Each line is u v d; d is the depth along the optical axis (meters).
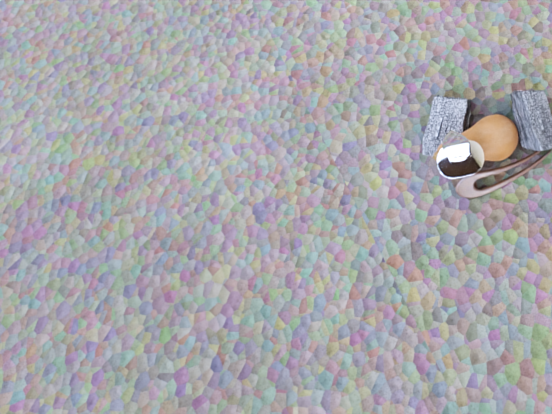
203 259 0.463
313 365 0.422
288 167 0.499
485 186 0.425
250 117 0.524
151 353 0.429
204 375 0.421
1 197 0.494
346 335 0.431
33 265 0.464
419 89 0.467
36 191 0.495
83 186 0.496
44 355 0.431
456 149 0.324
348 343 0.429
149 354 0.429
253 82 0.543
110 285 0.455
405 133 0.448
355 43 0.491
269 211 0.480
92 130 0.523
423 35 0.492
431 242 0.405
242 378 0.419
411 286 0.391
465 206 0.418
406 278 0.394
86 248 0.470
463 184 0.399
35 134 0.523
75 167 0.505
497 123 0.389
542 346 0.370
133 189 0.494
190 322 0.439
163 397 0.415
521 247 0.402
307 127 0.518
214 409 0.410
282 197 0.486
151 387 0.418
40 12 0.592
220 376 0.420
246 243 0.468
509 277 0.392
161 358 0.428
